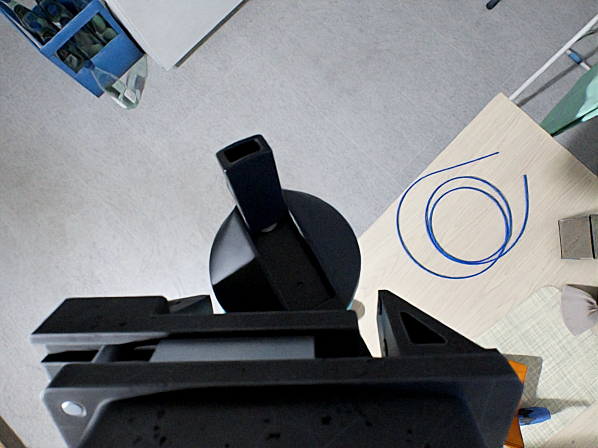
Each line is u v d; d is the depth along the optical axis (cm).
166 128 147.6
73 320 9.4
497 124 68.0
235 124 147.1
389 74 148.0
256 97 148.1
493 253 65.6
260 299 13.5
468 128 68.1
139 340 9.1
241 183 11.8
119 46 138.3
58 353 9.7
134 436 6.8
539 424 62.2
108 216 144.3
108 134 147.9
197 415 7.2
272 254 14.6
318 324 9.0
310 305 14.0
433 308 64.8
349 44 149.7
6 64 152.2
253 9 152.3
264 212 13.6
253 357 8.4
